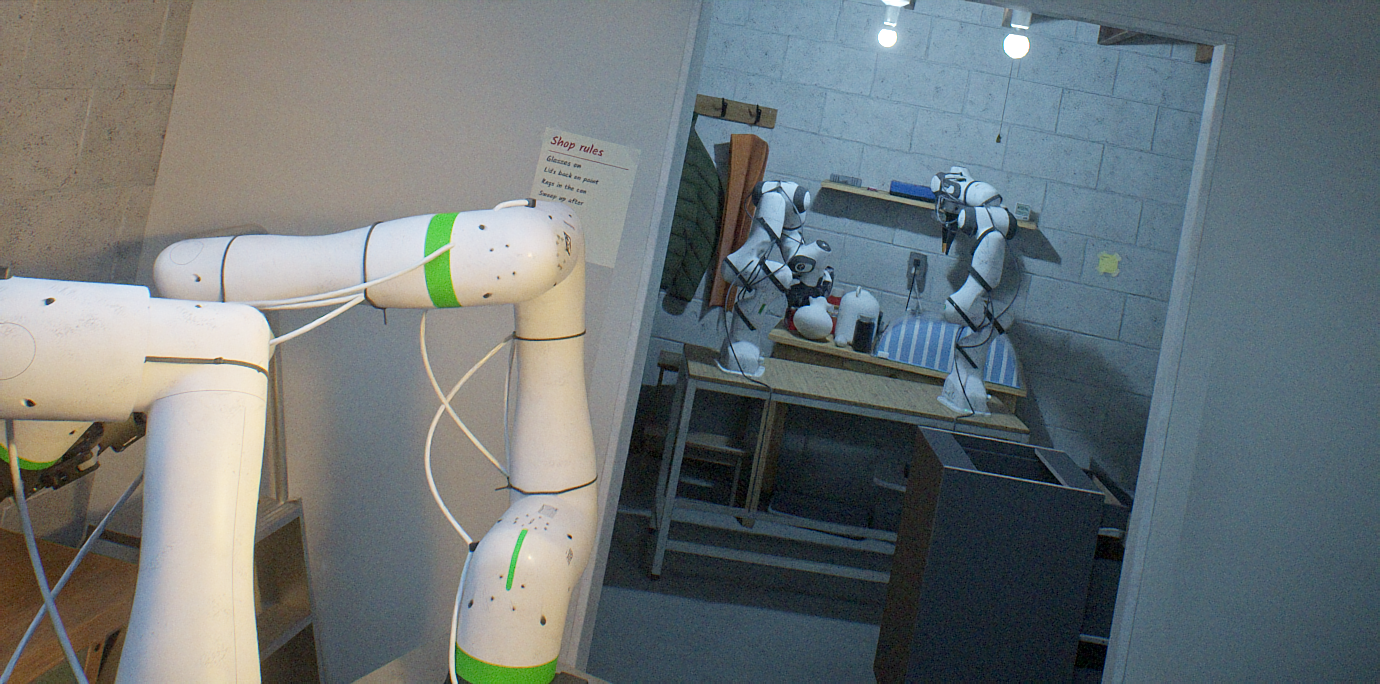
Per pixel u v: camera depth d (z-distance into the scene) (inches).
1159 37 231.61
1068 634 147.43
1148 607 101.86
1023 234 232.60
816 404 188.11
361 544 110.40
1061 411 229.84
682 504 203.00
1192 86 230.43
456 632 70.84
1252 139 103.02
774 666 166.50
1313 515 100.70
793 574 197.46
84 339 48.92
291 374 112.14
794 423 235.73
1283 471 101.19
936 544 146.69
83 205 106.02
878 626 184.61
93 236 107.97
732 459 219.24
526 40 111.27
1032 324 231.58
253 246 72.37
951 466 147.68
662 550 185.46
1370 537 100.07
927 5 237.33
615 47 110.21
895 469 225.33
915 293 234.44
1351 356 101.06
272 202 113.34
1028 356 231.12
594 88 110.23
